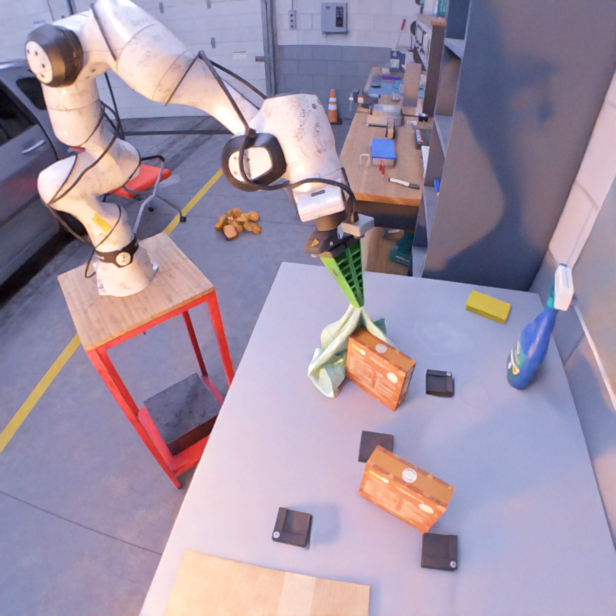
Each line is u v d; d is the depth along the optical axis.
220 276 2.546
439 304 0.975
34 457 1.571
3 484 1.464
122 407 1.057
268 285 2.462
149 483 1.506
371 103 2.424
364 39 4.469
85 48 0.526
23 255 2.403
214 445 0.700
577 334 0.770
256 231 2.895
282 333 0.914
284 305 0.987
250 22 4.532
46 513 1.383
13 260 2.317
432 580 0.512
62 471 1.528
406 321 0.932
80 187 0.794
